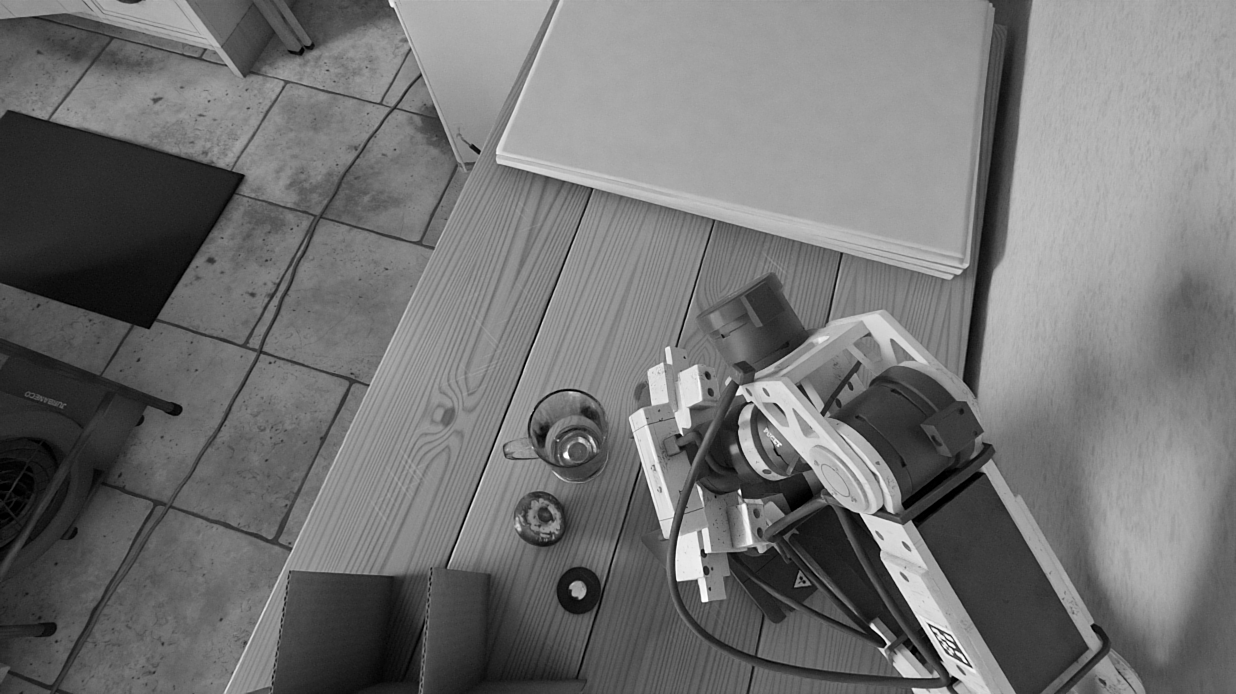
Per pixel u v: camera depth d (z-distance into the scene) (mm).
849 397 412
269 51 1987
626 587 687
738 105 877
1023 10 985
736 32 925
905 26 927
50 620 1402
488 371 777
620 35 925
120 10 1821
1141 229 547
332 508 719
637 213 856
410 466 736
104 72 1962
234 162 1838
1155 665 408
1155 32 611
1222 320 433
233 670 1363
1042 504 576
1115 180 607
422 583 690
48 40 2011
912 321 796
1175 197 516
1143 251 536
